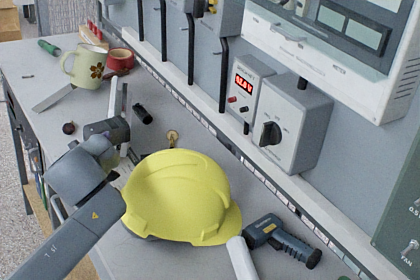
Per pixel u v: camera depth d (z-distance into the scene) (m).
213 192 0.961
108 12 1.758
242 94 1.093
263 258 0.987
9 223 2.125
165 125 1.374
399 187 0.716
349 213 0.953
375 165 0.863
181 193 0.927
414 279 0.734
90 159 0.749
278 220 1.026
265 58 1.067
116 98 1.235
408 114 0.776
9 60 1.621
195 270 0.944
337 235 0.948
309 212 1.008
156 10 1.409
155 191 0.930
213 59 1.262
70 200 0.728
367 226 0.918
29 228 2.112
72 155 0.724
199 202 0.939
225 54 1.144
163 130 1.351
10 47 1.706
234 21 1.087
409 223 0.716
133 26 1.675
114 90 1.198
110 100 1.160
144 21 1.584
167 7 1.417
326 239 2.229
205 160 0.989
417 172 0.682
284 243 0.989
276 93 0.936
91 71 1.413
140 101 1.474
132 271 0.927
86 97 1.464
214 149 1.297
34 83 1.506
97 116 1.380
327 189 0.993
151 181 0.939
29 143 1.503
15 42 1.744
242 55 1.095
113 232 1.008
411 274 0.737
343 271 0.978
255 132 1.032
